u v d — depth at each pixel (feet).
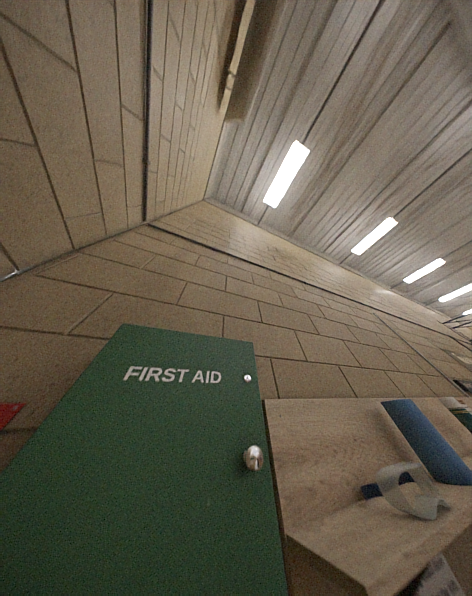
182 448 0.763
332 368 2.468
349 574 0.655
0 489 0.512
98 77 1.593
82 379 0.802
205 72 3.998
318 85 10.113
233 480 0.752
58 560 0.469
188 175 5.737
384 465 1.530
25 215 1.416
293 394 1.790
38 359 1.110
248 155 12.567
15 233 1.392
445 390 3.638
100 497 0.575
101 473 0.614
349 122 11.530
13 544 0.460
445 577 1.087
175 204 5.481
